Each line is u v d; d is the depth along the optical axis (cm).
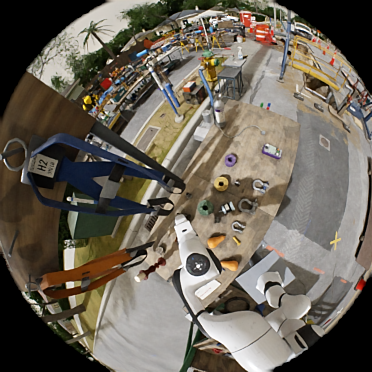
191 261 24.0
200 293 57.4
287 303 20.6
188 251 26.3
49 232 14.7
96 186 23.7
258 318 10.6
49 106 7.5
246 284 52.1
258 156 66.7
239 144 72.9
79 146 13.6
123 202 35.0
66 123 12.8
